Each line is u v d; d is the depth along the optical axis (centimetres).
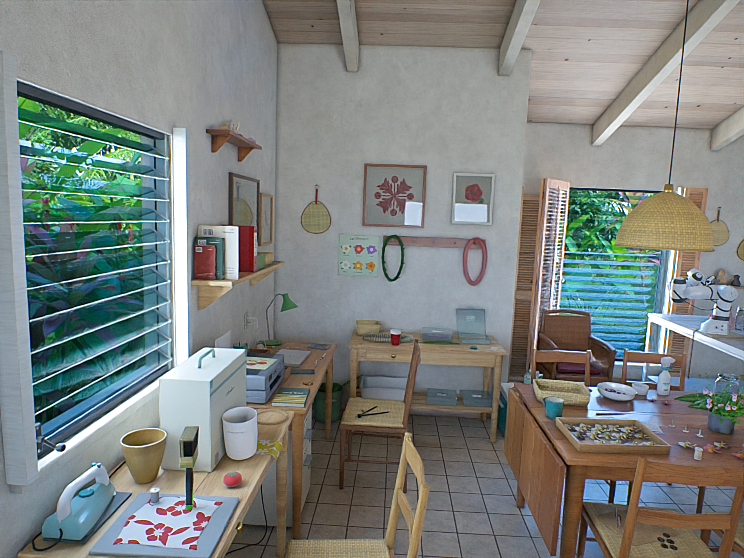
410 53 390.5
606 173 505.2
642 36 363.0
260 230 363.4
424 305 416.5
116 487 166.8
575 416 244.9
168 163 220.5
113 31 170.5
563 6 337.5
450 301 415.0
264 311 391.2
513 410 279.6
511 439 281.0
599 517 209.3
